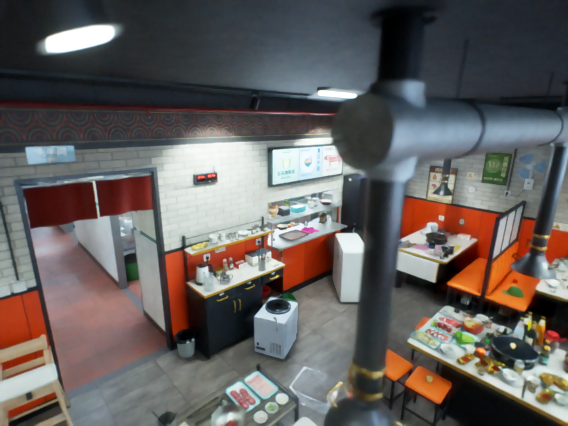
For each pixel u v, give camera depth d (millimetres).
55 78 2429
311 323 4590
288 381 3571
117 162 3160
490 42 1166
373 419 1176
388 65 878
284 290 5250
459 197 5880
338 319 4689
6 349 2707
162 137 3407
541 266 2538
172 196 3618
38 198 2860
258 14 882
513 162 5185
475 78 2153
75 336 4262
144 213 3980
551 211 2456
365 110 835
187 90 3358
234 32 1070
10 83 2522
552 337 2892
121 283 5441
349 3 791
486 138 1172
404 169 923
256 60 1581
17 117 2590
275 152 4422
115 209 3275
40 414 3142
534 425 2615
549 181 2425
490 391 2815
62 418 2741
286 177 4661
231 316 3962
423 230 6026
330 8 828
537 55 1384
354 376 1203
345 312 4861
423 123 868
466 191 5778
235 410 2135
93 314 4740
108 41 1218
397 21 842
